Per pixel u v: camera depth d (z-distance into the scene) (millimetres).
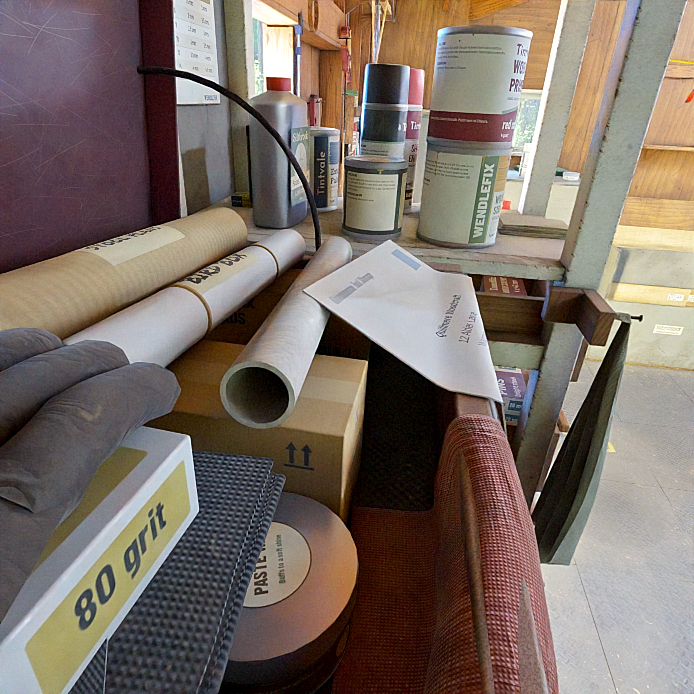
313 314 271
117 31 413
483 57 534
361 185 622
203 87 714
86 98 391
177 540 157
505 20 3326
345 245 455
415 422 370
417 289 400
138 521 133
